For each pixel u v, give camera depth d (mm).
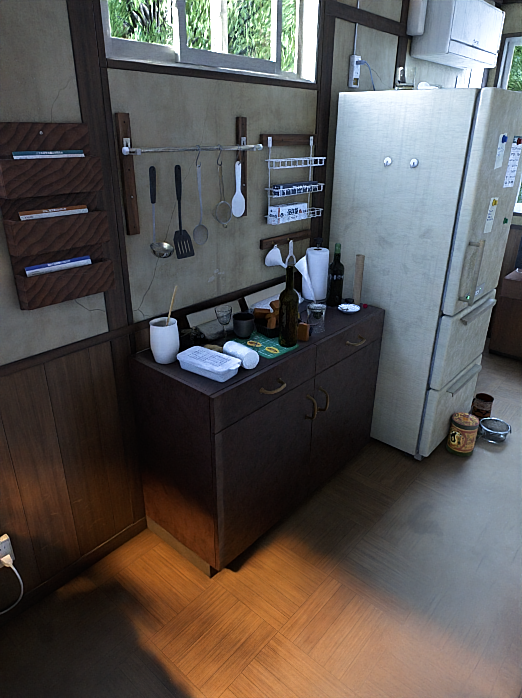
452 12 2544
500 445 2777
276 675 1595
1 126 1291
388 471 2554
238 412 1679
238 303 2150
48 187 1378
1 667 1608
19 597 1644
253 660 1639
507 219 2406
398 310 2405
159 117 1654
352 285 2535
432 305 2281
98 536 1976
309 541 2114
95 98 1466
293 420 1976
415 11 2575
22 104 1326
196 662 1631
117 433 1900
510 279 3611
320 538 2131
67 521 1836
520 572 1979
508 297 3668
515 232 3840
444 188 2085
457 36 2663
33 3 1279
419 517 2253
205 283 2034
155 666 1617
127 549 2062
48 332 1567
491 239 2349
